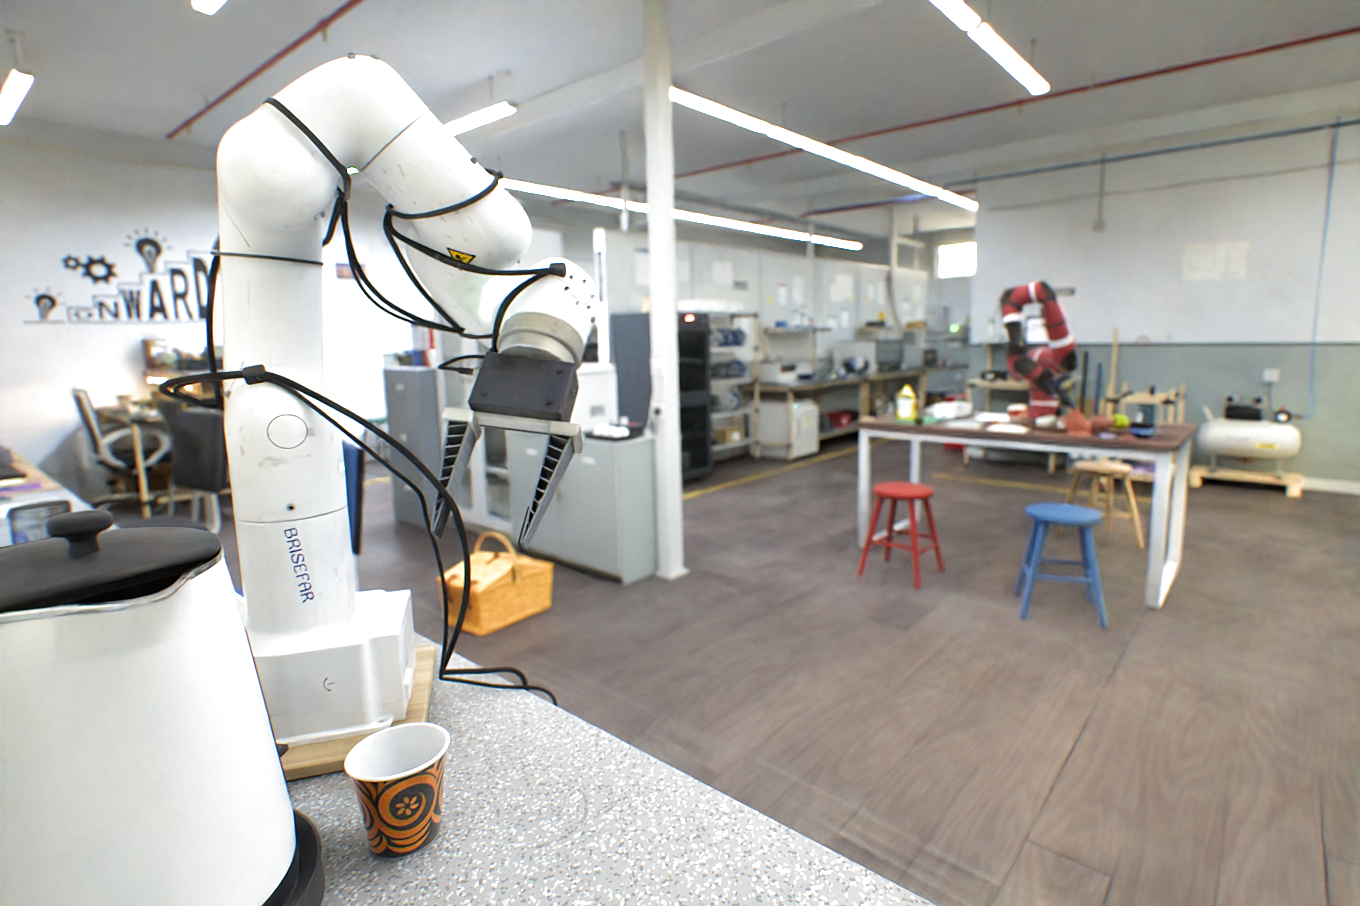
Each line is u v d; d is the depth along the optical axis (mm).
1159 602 3023
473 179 587
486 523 4237
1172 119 5424
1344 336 4992
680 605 3169
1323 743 2043
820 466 6417
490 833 453
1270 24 3841
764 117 5333
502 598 2934
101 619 296
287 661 526
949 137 5973
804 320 7453
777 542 4101
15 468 2735
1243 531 4163
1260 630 2807
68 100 4696
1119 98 5035
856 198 8619
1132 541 4004
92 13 3473
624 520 3391
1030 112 5324
